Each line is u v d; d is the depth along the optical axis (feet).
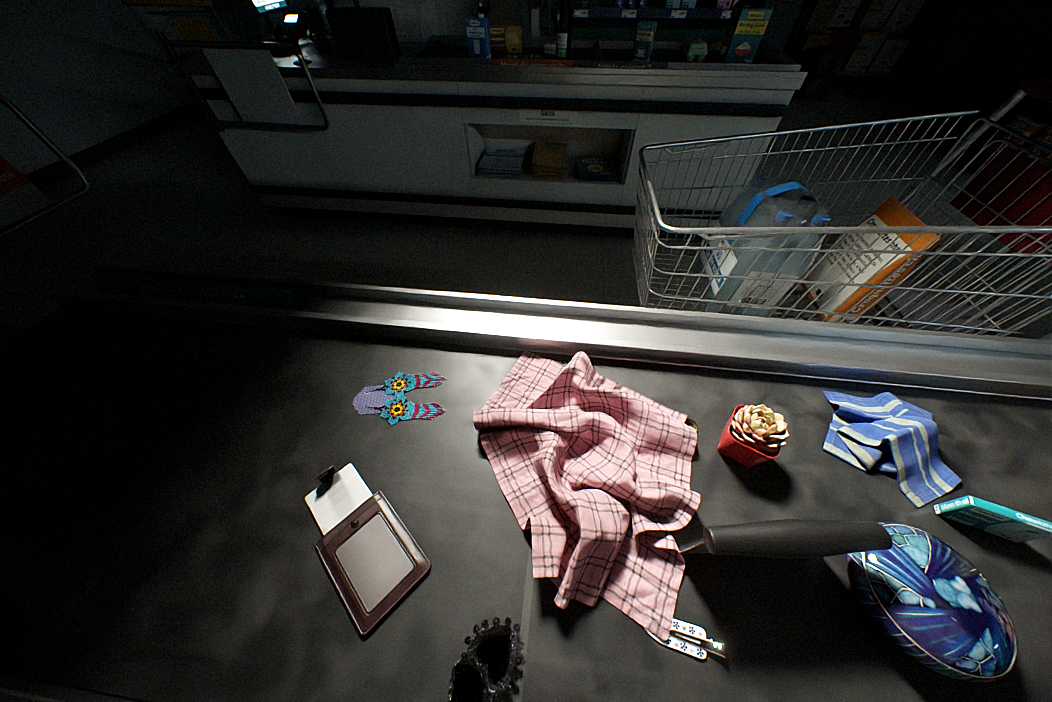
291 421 1.519
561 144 6.767
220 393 1.615
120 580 1.152
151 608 1.103
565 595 1.033
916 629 0.935
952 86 12.262
